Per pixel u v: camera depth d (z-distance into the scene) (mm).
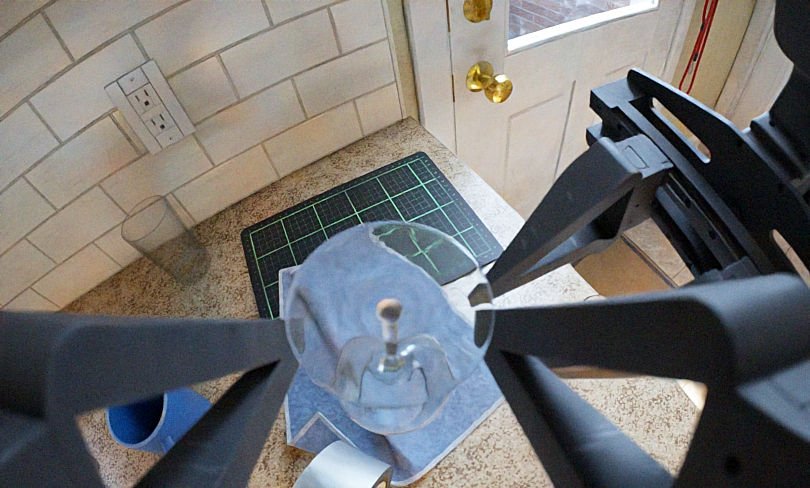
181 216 524
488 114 732
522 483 297
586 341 50
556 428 60
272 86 466
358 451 280
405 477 308
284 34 422
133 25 317
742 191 106
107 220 454
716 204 106
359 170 564
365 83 535
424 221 486
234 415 66
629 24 739
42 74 286
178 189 493
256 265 483
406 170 545
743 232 98
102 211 441
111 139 388
